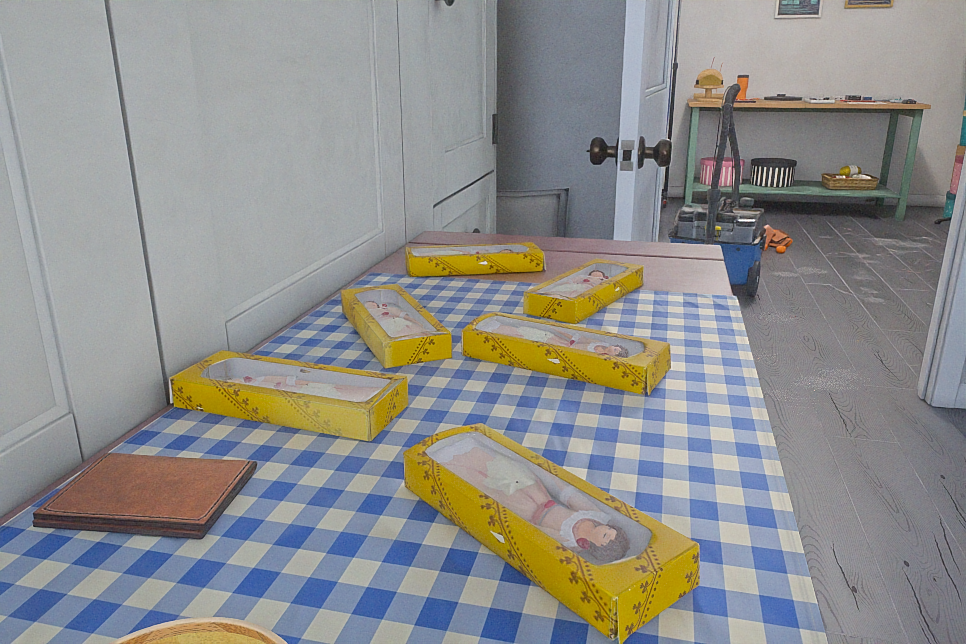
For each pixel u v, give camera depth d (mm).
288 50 758
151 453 518
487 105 1565
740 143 5706
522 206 2161
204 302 638
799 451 2047
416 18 1101
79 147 490
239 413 565
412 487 467
